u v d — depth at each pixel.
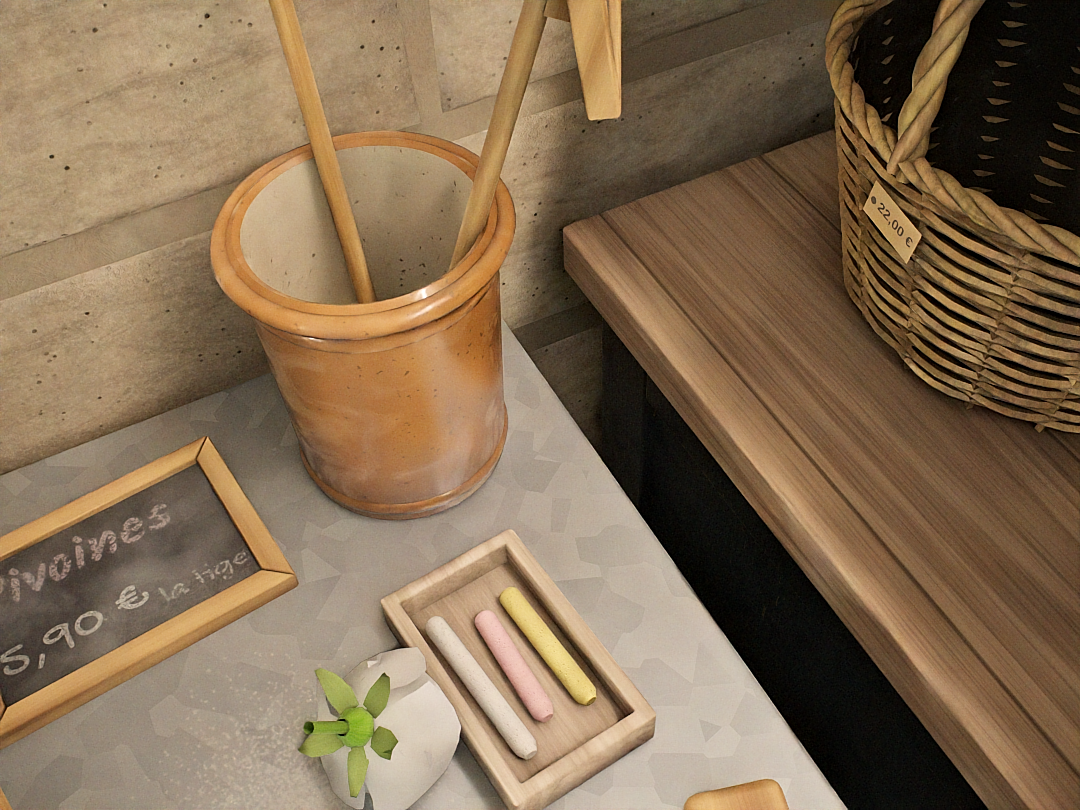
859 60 0.565
